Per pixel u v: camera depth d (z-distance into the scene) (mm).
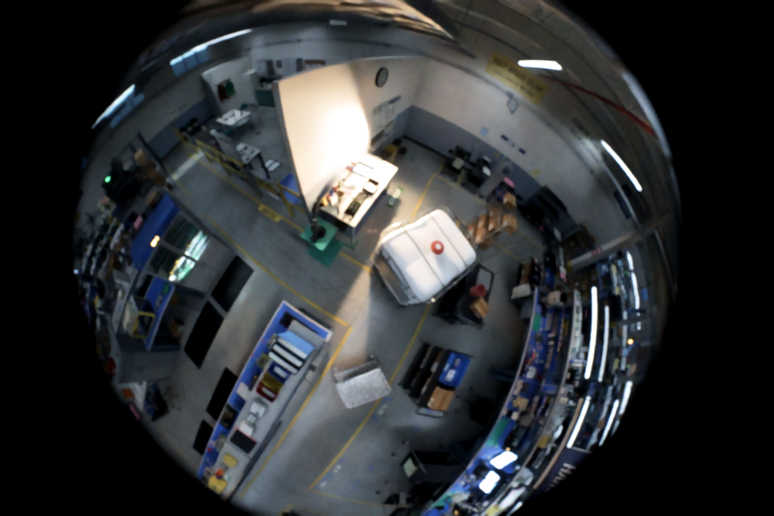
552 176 3192
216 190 3294
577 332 1448
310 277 2914
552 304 2183
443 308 2827
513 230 2149
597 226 2884
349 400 1579
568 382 1053
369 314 2813
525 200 4360
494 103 2805
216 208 3102
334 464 1370
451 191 4321
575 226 3554
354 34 2525
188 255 1708
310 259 3046
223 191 3315
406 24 469
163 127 2688
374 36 2481
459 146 4074
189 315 2048
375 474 1317
